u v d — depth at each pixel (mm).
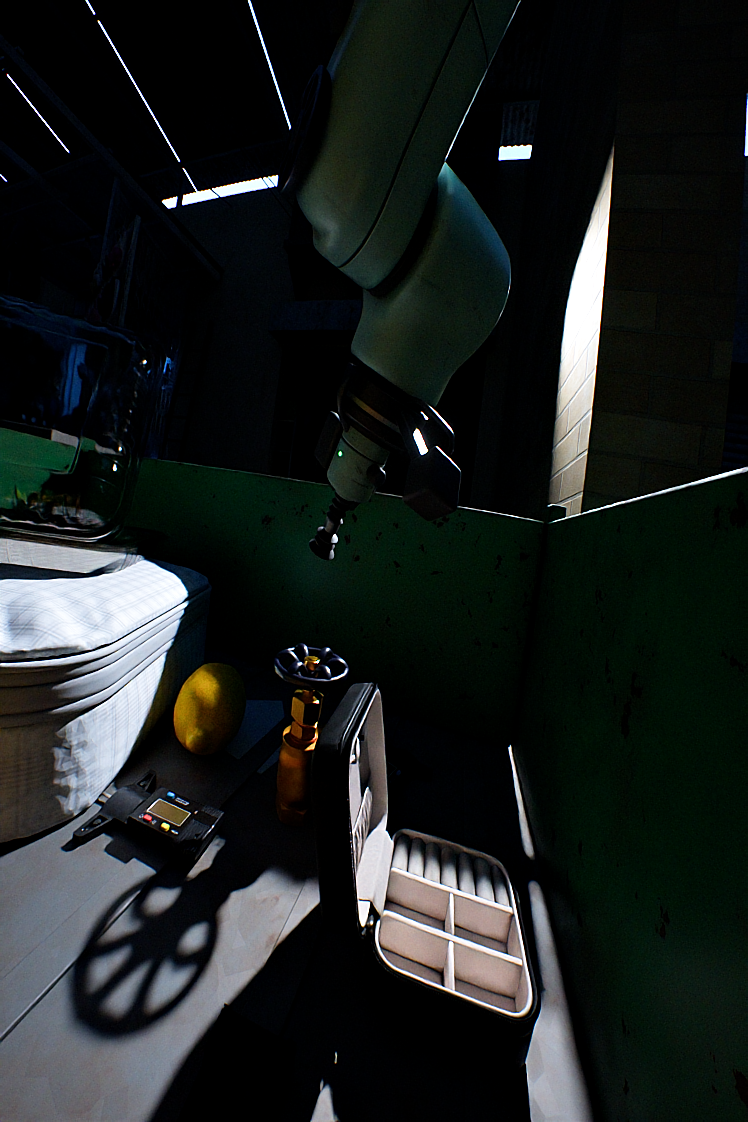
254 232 3999
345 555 503
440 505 173
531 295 2014
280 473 4411
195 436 4202
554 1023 166
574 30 1303
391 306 188
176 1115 116
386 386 214
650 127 689
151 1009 144
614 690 197
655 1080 108
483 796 339
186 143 4082
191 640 417
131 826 222
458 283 181
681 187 673
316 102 126
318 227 160
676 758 133
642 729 161
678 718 136
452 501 173
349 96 127
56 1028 129
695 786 120
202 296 4215
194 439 4206
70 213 3416
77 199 3231
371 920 174
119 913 177
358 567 497
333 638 507
